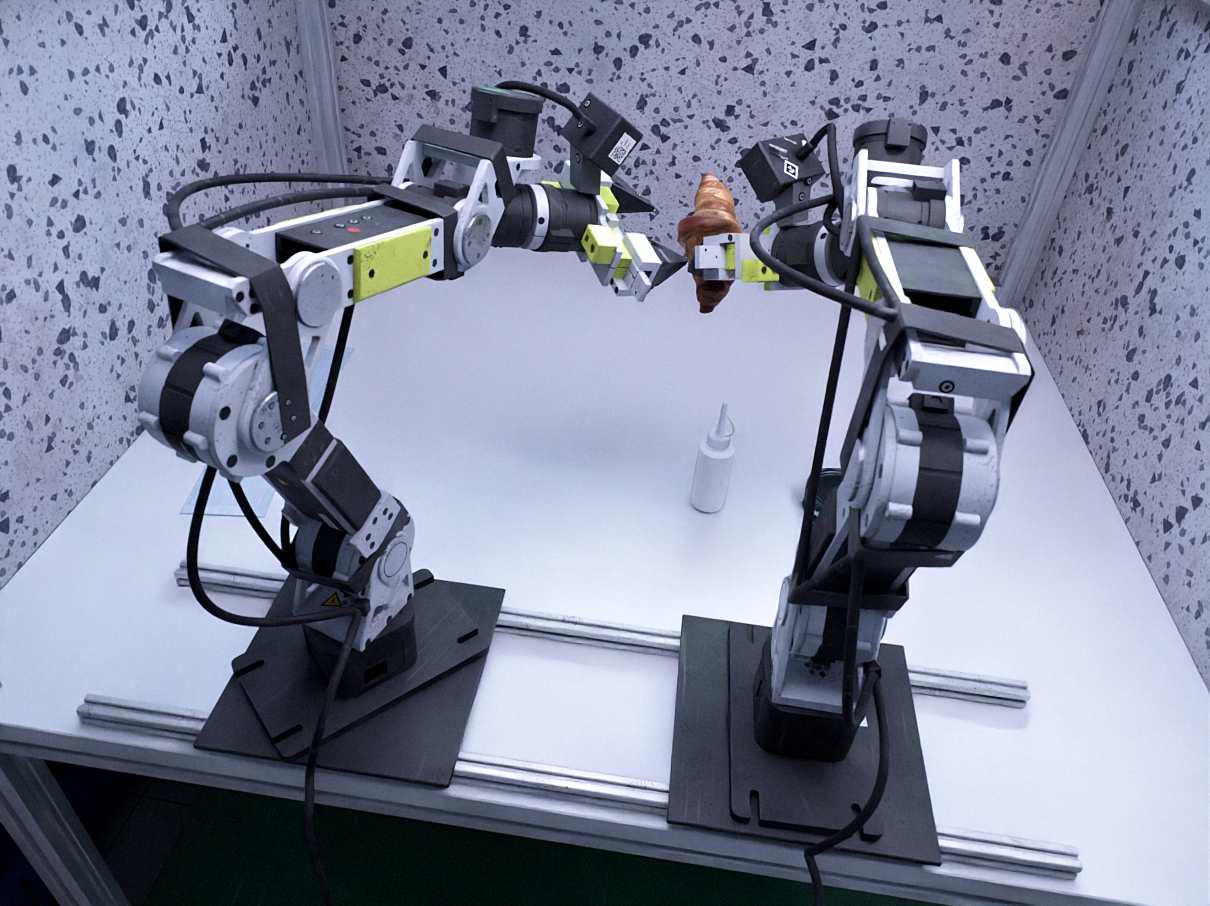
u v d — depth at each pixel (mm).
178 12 1090
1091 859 757
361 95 1503
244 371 526
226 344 542
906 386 1324
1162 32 1174
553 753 805
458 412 1204
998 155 1426
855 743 791
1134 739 856
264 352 531
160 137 1086
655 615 941
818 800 745
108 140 991
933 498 499
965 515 498
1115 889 738
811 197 1509
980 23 1313
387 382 1249
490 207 706
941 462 499
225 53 1208
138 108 1036
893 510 500
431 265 670
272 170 1387
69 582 928
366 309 1404
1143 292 1137
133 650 865
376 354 1304
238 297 502
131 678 840
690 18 1361
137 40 1018
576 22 1387
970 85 1367
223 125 1227
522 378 1278
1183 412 1015
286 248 601
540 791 767
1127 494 1112
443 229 668
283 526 729
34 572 935
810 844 727
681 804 745
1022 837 769
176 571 922
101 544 973
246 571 928
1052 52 1324
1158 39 1182
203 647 873
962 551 530
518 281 1508
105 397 1045
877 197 658
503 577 971
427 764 760
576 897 1306
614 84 1437
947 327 486
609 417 1216
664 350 1362
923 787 772
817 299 1524
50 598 909
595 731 826
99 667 847
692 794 753
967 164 1441
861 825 663
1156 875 749
